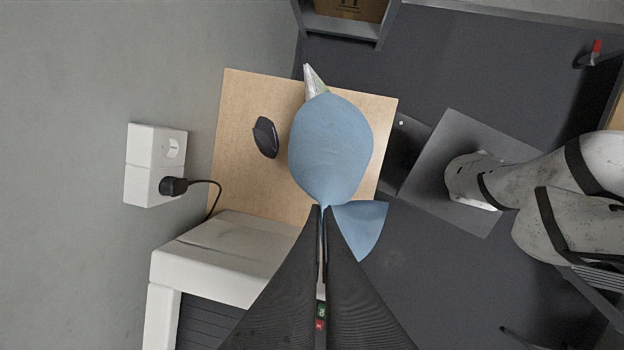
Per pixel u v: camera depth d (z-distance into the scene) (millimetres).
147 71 364
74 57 266
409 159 1164
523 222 400
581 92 1097
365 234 178
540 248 371
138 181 363
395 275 1337
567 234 342
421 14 1133
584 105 1103
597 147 348
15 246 251
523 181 462
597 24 1051
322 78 1233
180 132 407
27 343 282
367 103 542
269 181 598
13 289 257
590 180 337
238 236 475
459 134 698
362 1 919
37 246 271
